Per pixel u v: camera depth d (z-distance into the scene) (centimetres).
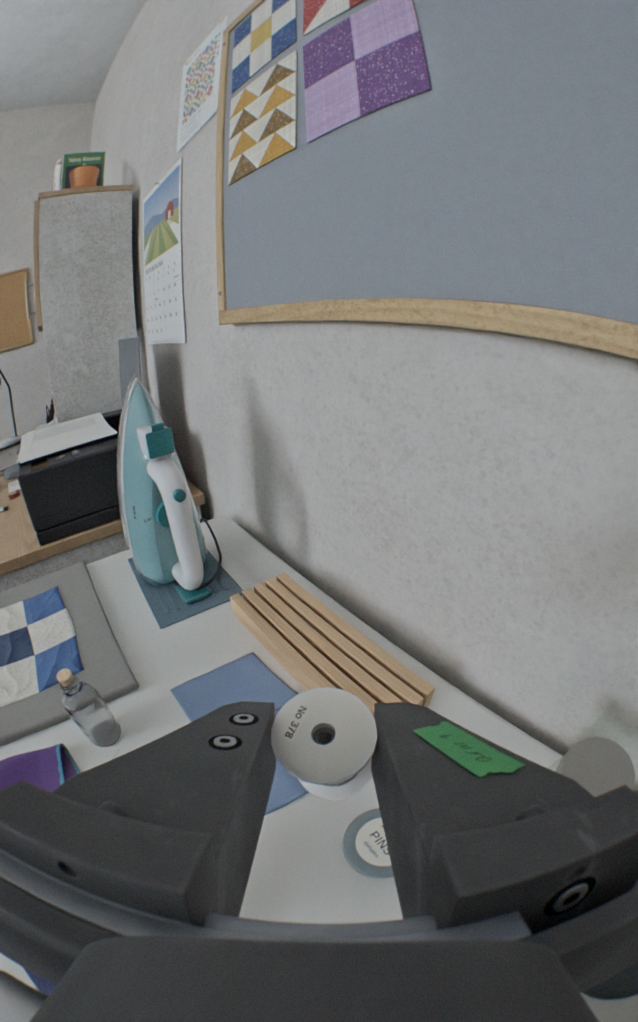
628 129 9.7
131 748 29.6
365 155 25.8
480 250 22.5
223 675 39.2
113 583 53.5
